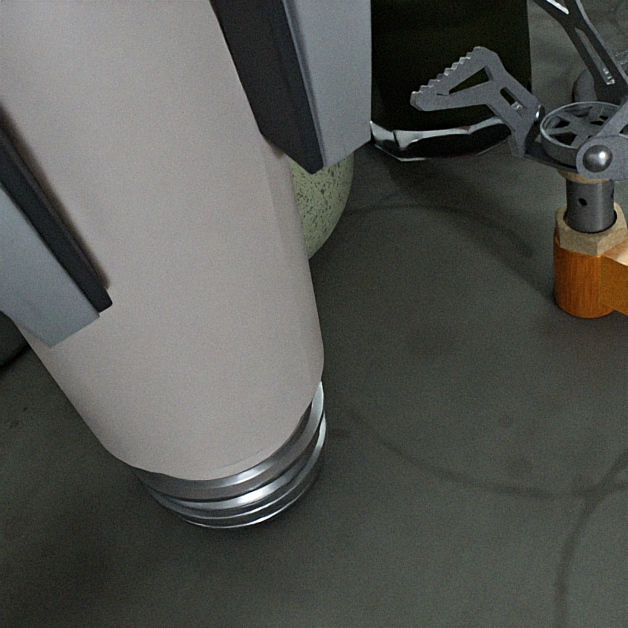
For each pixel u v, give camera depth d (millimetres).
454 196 163
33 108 61
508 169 161
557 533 71
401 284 142
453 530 82
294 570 89
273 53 57
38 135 63
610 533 65
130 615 92
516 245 134
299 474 97
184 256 70
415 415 107
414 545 83
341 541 90
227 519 95
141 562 102
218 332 76
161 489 98
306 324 87
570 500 75
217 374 78
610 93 98
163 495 102
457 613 69
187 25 63
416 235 155
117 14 59
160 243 69
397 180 183
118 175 65
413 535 85
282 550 94
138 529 110
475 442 95
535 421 92
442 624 68
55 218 58
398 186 180
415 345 123
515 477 84
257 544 97
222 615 86
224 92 68
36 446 142
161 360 76
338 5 53
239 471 93
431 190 170
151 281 71
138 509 114
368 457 103
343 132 63
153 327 74
